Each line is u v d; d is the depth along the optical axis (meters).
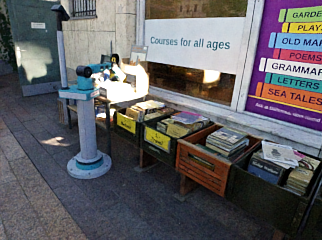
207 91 3.440
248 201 1.309
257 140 1.753
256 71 2.291
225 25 2.423
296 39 1.958
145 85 2.629
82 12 4.229
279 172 1.319
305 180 1.229
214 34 2.543
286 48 2.036
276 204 1.181
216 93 3.336
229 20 2.377
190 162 1.595
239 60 2.349
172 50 3.050
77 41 4.523
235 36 2.370
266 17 2.100
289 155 1.423
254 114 2.371
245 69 2.324
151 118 2.114
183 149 1.619
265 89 2.265
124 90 2.443
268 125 2.152
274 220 1.208
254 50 2.217
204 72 5.383
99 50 3.978
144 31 3.372
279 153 1.445
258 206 1.266
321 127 1.966
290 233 1.149
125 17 3.252
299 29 1.924
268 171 1.364
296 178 1.247
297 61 1.993
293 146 1.948
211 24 2.543
